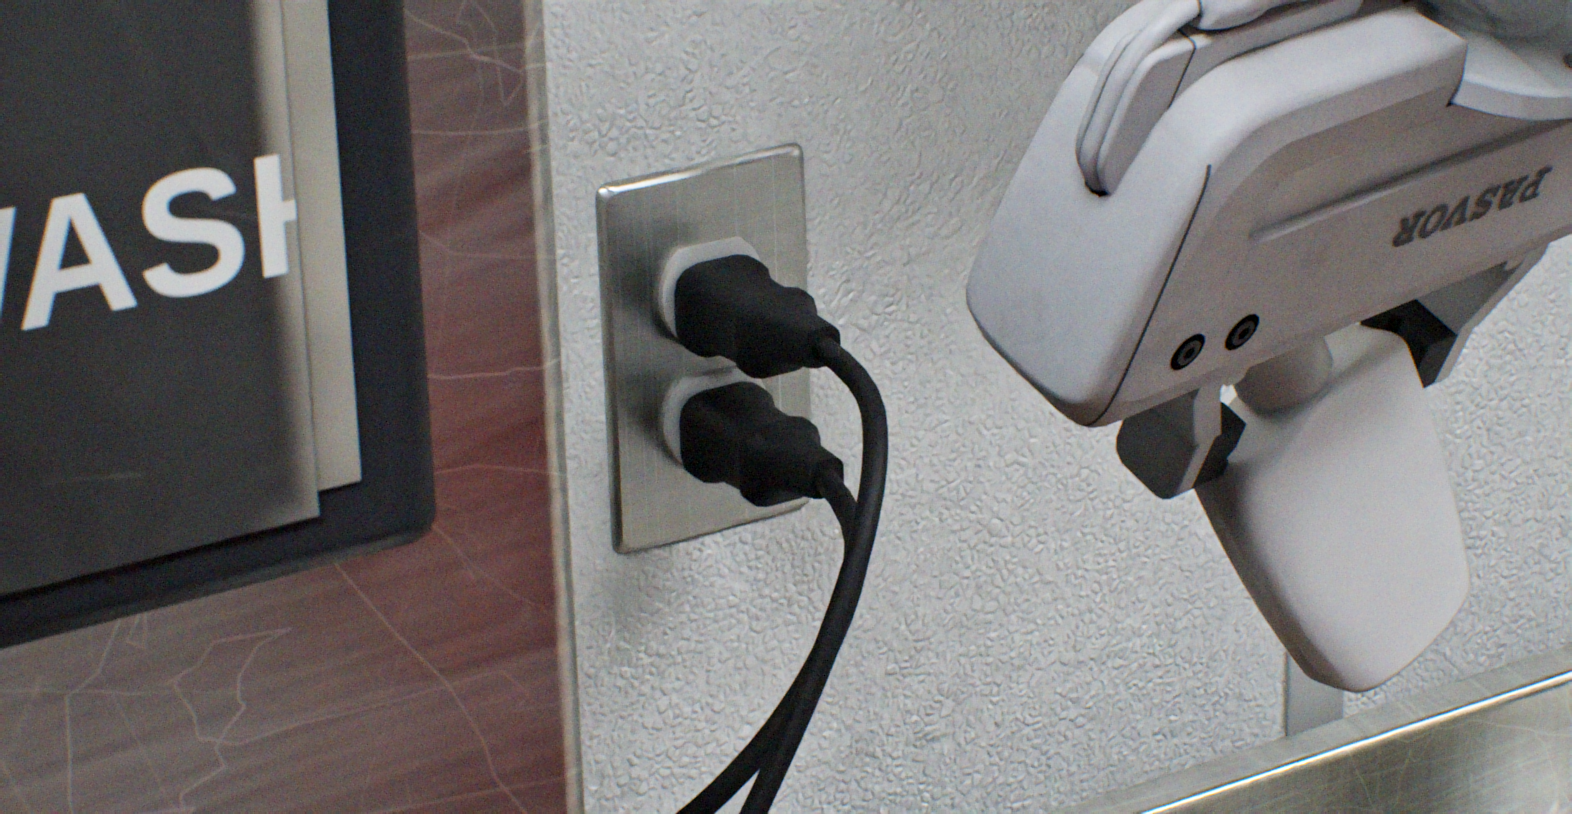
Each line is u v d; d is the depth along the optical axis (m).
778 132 1.144
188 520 0.387
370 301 0.392
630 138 1.117
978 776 1.257
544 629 0.424
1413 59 0.701
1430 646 1.350
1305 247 0.719
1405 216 0.739
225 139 0.377
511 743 0.426
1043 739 1.268
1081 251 0.695
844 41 1.147
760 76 1.135
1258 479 0.784
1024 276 0.706
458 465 0.412
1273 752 1.268
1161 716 1.292
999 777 1.262
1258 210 0.697
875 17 1.150
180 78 0.373
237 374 0.385
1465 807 1.309
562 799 0.432
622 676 1.171
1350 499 0.799
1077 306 0.698
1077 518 1.248
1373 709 1.296
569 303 1.122
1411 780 1.291
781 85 1.140
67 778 0.398
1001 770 1.262
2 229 0.367
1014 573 1.241
